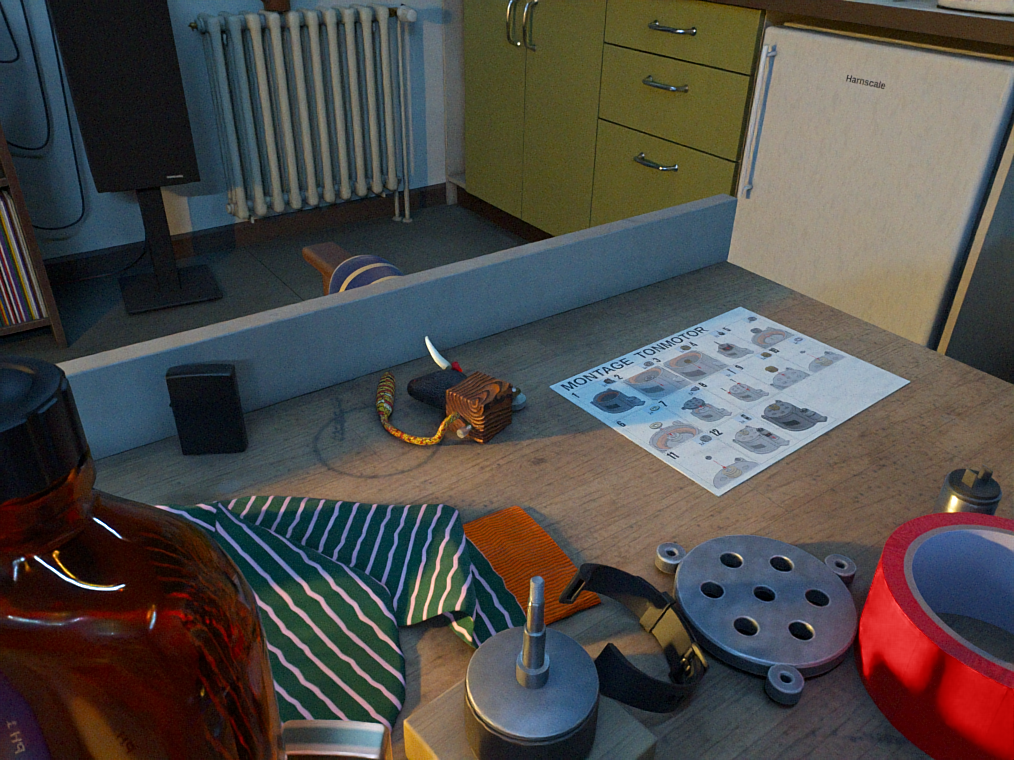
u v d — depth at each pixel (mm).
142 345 489
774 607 387
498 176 2850
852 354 621
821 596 398
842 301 1872
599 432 526
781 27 1821
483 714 289
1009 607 389
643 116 2211
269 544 410
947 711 323
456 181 3124
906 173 1667
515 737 284
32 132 2341
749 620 381
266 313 528
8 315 2108
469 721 300
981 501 400
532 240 2898
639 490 477
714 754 335
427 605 385
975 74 1513
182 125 2196
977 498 401
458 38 2940
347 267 1263
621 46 2219
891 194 1705
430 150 3114
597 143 2390
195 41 2482
